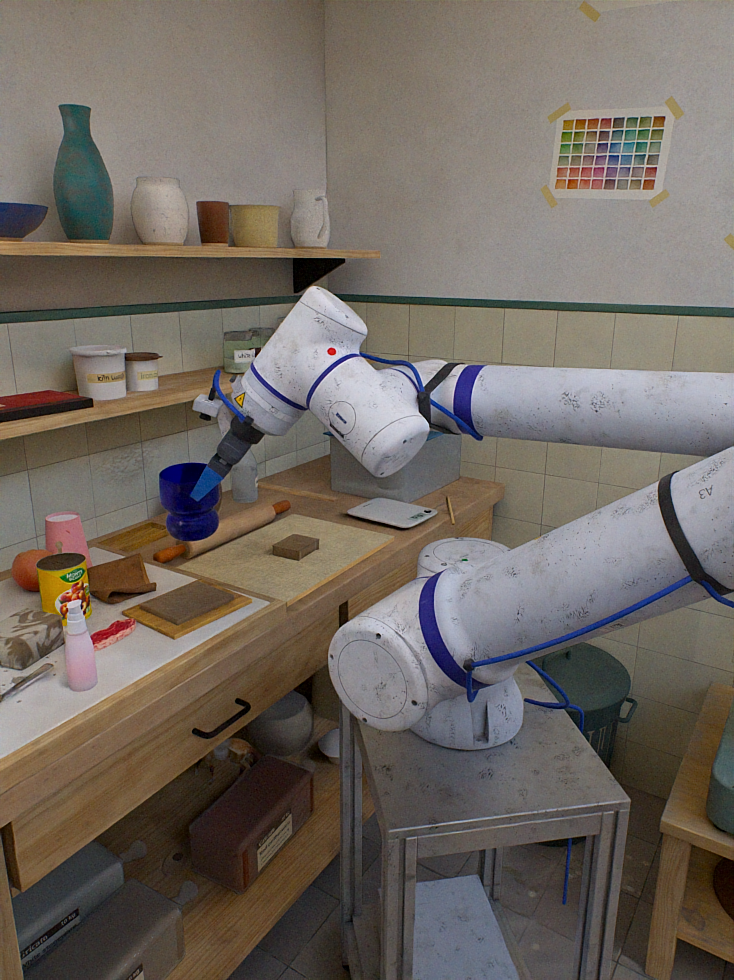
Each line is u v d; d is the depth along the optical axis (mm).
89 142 1390
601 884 1070
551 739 1161
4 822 904
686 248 1761
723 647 1935
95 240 1428
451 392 1007
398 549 1650
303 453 2356
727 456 715
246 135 1936
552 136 1862
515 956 1494
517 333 2027
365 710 984
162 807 1857
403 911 1021
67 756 967
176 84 1724
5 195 1430
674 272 1787
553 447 2051
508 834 1015
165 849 1726
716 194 1702
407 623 938
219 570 1501
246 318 2035
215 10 1786
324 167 2226
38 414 1343
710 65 1649
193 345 1887
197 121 1793
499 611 857
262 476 2203
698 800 1524
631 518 760
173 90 1720
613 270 1861
